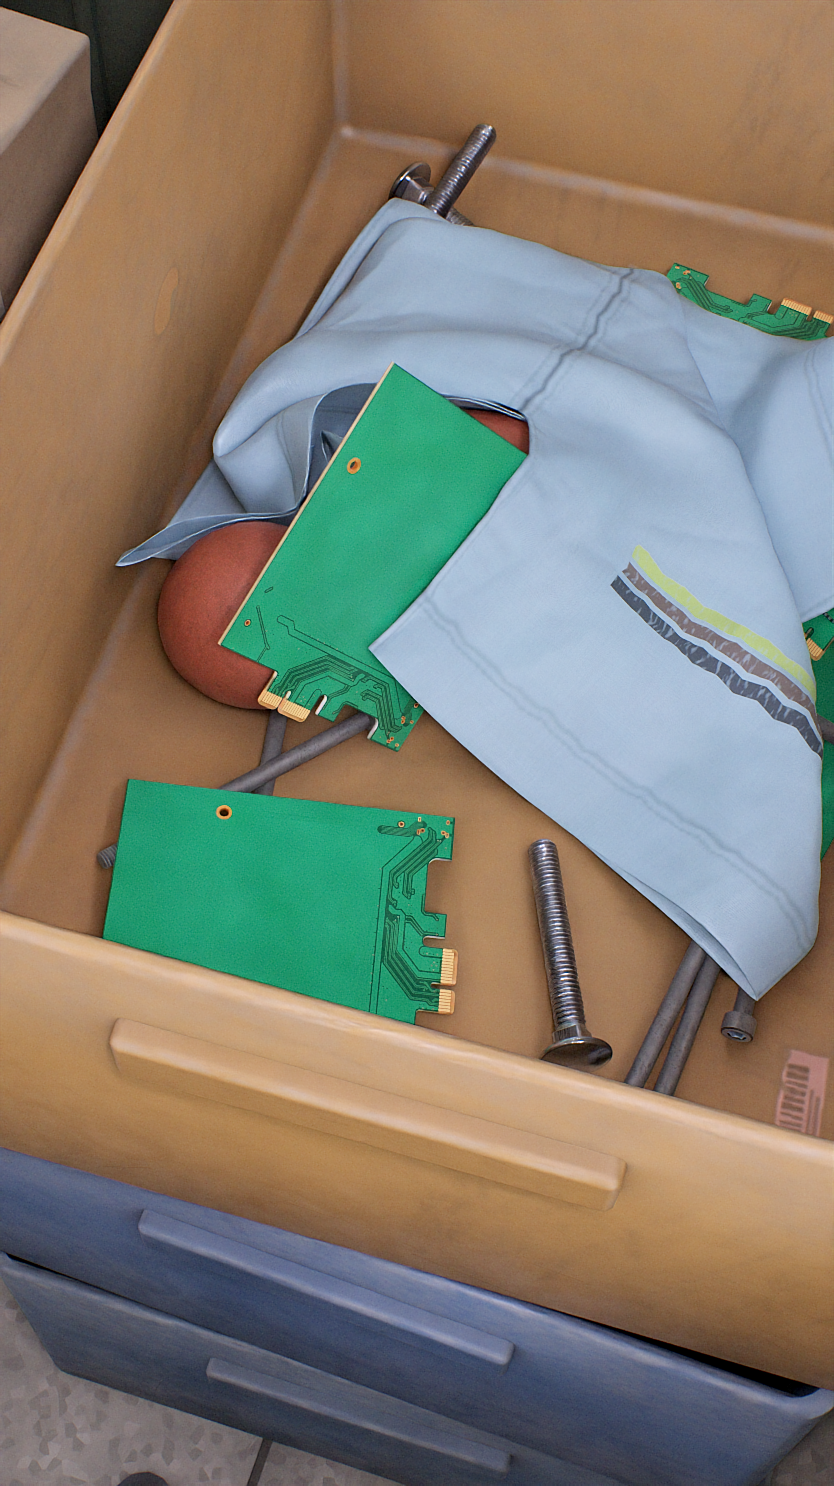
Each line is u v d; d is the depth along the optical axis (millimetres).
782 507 647
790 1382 599
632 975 589
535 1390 607
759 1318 491
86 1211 616
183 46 570
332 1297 574
